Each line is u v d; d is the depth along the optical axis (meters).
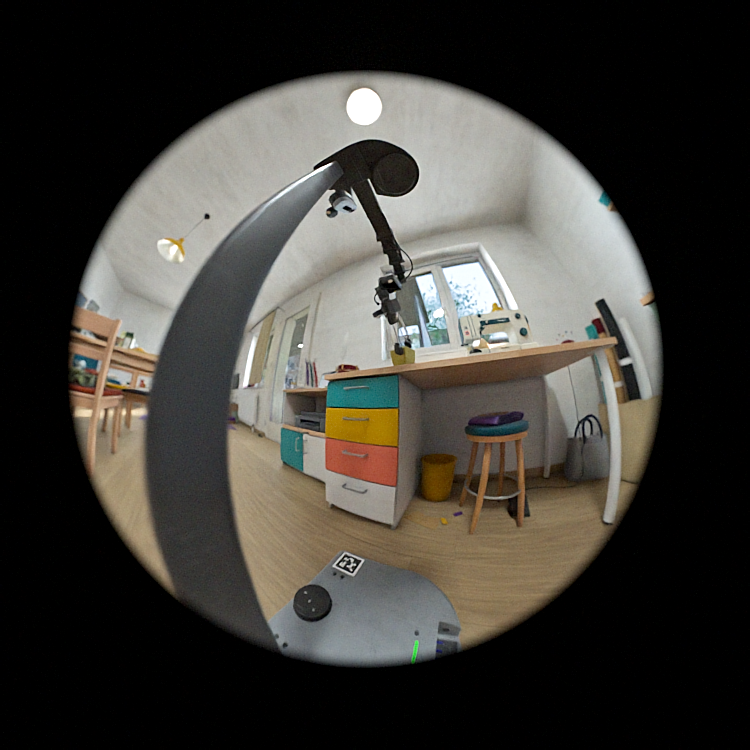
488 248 1.046
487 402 0.877
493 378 0.720
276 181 0.734
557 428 0.532
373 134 0.421
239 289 0.057
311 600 0.085
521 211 0.716
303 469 0.983
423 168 0.675
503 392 0.782
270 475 0.875
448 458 0.823
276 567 0.200
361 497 0.548
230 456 0.981
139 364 0.391
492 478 0.696
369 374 0.665
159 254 0.823
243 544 0.240
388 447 0.561
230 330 0.054
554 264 0.640
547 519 0.207
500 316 0.599
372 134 0.421
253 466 0.943
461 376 0.670
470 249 1.243
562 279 0.600
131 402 0.515
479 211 0.946
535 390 0.692
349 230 1.471
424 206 1.080
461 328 0.709
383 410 0.613
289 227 0.082
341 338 1.708
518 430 0.375
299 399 1.449
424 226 1.335
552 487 0.353
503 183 0.545
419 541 0.361
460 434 0.922
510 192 0.593
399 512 0.516
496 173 0.487
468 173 0.599
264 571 0.172
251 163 0.478
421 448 0.997
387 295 0.560
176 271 1.264
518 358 0.392
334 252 1.806
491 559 0.182
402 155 0.143
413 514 0.554
